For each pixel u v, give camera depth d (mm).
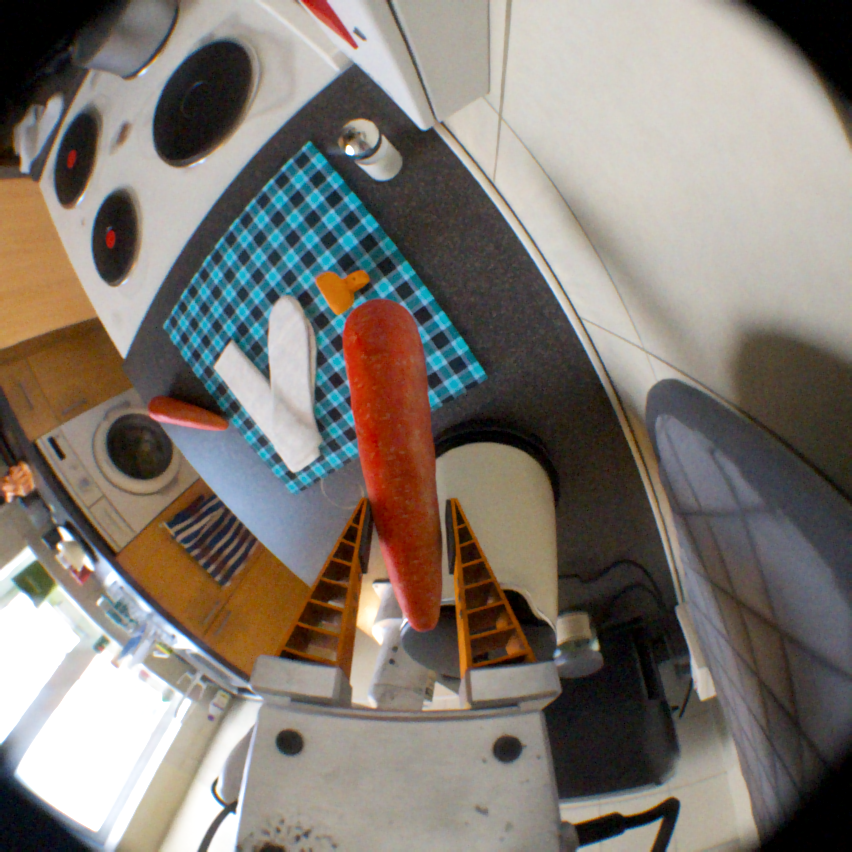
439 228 286
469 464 315
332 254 308
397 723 56
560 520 412
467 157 244
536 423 359
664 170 57
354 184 275
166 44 182
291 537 516
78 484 891
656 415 74
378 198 280
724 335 77
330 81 230
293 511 486
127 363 422
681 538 93
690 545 82
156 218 319
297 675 75
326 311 337
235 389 392
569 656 410
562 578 441
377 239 296
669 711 328
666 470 81
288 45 204
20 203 309
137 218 317
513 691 72
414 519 131
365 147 194
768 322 53
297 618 93
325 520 481
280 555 547
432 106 104
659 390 65
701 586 83
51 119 207
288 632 89
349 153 198
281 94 238
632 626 470
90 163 269
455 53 71
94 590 1072
